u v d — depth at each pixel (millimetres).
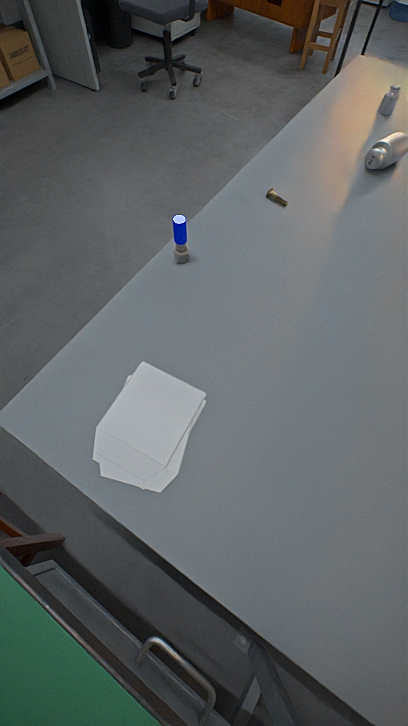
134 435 481
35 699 280
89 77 2275
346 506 445
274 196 731
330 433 492
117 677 290
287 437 488
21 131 2090
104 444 474
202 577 404
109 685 286
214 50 2707
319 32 2556
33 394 512
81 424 491
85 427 489
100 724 274
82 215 1726
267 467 467
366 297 615
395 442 487
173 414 497
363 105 953
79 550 1013
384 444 486
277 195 729
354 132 883
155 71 2294
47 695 282
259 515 438
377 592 399
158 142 2055
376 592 399
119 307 594
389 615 389
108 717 276
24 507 1066
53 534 984
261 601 393
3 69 2067
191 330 573
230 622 936
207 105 2281
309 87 2436
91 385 521
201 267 643
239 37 2842
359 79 1030
